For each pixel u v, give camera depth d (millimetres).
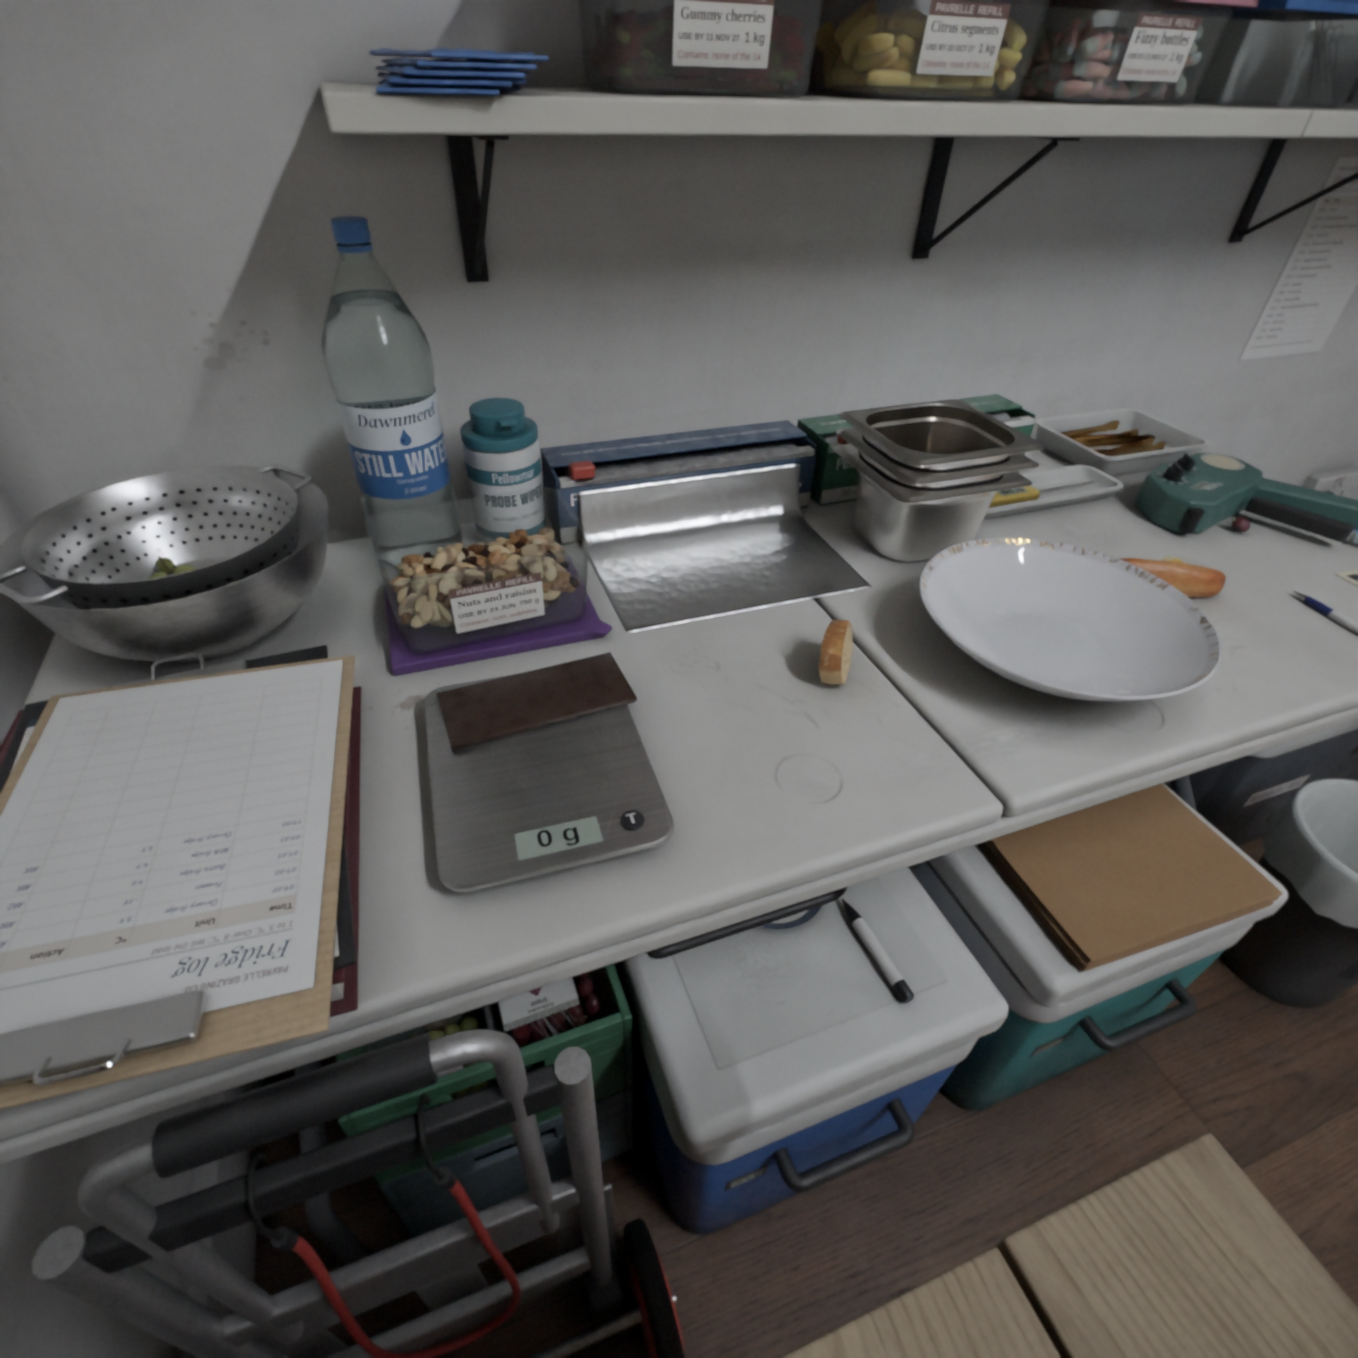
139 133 659
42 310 708
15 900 452
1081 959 837
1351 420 1535
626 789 572
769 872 538
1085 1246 354
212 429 818
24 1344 556
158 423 797
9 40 600
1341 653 763
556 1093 507
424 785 594
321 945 438
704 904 520
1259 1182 1041
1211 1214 365
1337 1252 981
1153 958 879
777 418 1058
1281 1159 1064
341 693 603
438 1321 739
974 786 608
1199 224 1111
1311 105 993
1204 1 719
